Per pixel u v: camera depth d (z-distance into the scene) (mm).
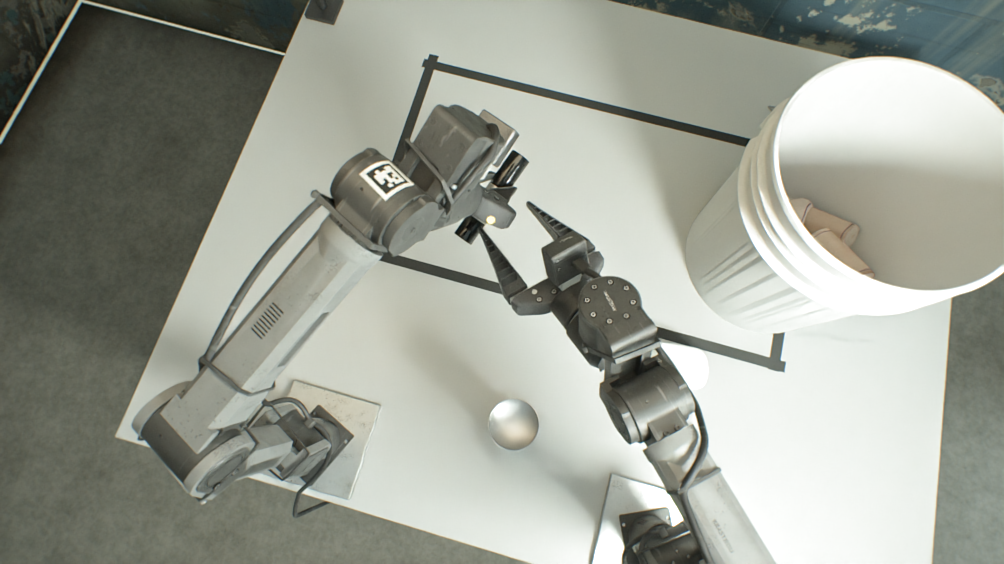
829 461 903
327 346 939
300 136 1038
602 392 553
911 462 904
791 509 883
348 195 436
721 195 840
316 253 449
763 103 1069
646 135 1048
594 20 1111
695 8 1339
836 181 915
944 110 712
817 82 687
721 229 817
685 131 1051
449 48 1090
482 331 949
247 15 1885
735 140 1048
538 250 987
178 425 467
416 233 466
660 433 513
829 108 776
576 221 1002
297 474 736
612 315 511
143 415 474
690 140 1047
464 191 487
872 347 951
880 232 878
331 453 827
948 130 724
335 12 1094
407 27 1101
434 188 478
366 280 969
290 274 453
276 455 664
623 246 991
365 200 431
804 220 937
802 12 1267
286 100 1056
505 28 1104
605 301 520
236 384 457
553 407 918
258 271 443
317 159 1026
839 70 685
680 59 1091
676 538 728
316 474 845
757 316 868
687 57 1092
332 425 872
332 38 1092
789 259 669
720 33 1107
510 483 887
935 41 1244
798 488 892
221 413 461
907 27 1230
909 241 818
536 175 1024
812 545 871
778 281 735
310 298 449
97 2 2077
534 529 871
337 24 1101
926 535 877
